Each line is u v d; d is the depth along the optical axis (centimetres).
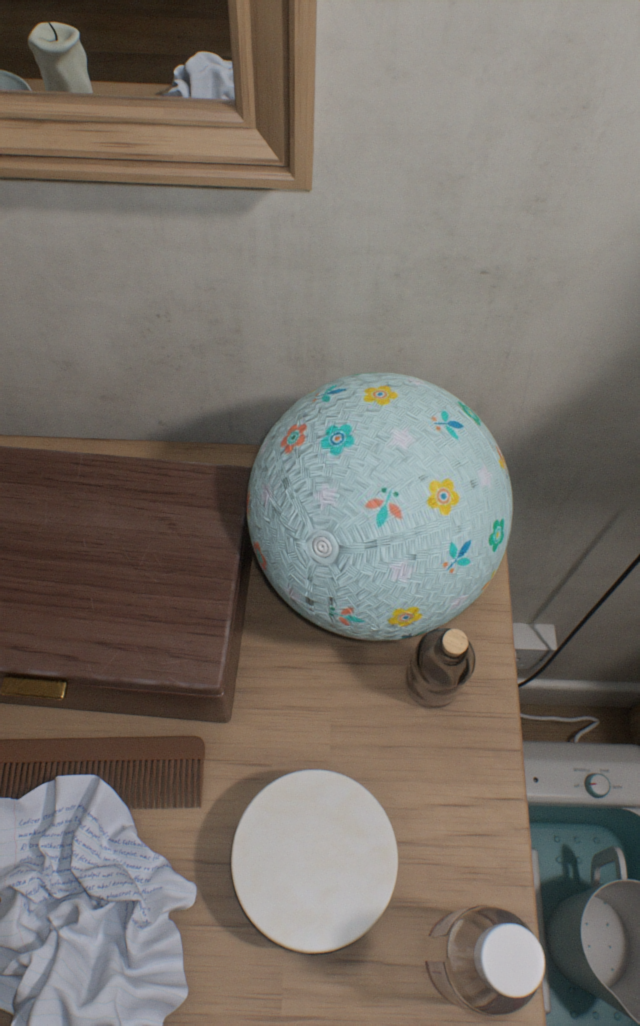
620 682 132.8
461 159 46.5
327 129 45.0
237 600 55.7
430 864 54.6
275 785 53.0
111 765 57.0
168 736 57.6
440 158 46.5
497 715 59.3
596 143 45.3
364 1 38.9
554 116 44.0
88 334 60.8
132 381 65.7
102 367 64.2
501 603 63.3
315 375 64.3
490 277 54.5
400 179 47.8
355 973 51.6
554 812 122.8
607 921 121.8
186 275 55.1
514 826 55.9
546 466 75.3
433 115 44.1
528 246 52.0
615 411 67.4
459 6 39.0
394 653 61.2
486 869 54.6
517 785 57.1
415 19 39.6
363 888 50.3
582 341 59.9
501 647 61.6
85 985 48.6
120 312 58.5
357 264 53.8
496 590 63.7
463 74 42.0
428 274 54.4
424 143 45.6
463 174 47.4
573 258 52.8
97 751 56.9
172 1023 50.1
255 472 53.9
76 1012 46.3
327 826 51.9
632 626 110.6
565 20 39.4
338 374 64.1
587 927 121.4
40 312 58.8
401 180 47.9
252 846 51.3
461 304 56.9
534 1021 50.7
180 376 64.9
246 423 70.5
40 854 54.0
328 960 51.9
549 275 54.2
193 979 51.2
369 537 48.2
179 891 53.0
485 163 46.7
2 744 57.0
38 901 51.5
